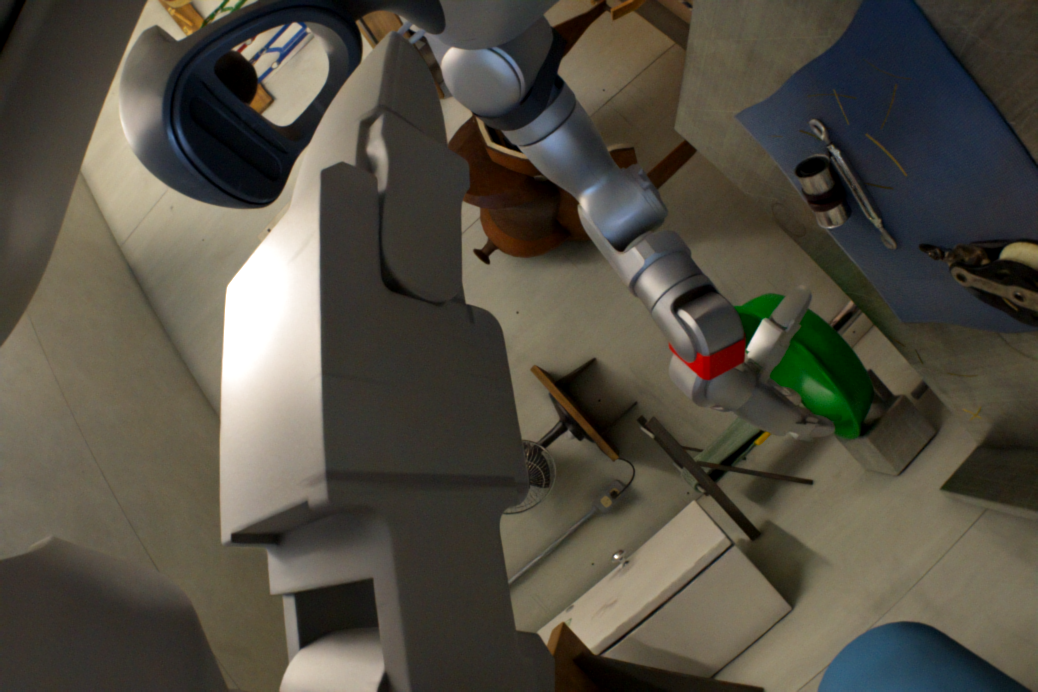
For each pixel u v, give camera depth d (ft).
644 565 3.183
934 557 1.833
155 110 0.839
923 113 1.158
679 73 6.538
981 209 1.206
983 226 1.239
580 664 2.144
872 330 5.661
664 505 6.015
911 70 1.092
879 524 2.402
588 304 6.422
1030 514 1.481
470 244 6.760
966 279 1.289
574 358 6.381
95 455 4.697
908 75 1.111
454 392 0.189
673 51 6.585
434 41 1.342
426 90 0.264
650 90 6.579
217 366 7.238
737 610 2.454
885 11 1.026
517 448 0.211
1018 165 1.013
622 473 6.139
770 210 2.260
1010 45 0.845
